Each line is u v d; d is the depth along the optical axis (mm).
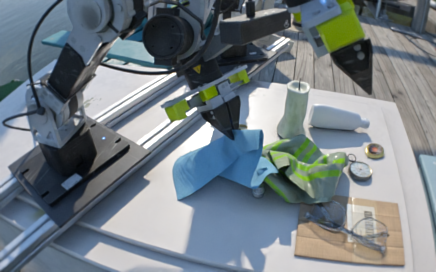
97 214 449
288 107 568
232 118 457
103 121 606
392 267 367
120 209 460
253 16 337
